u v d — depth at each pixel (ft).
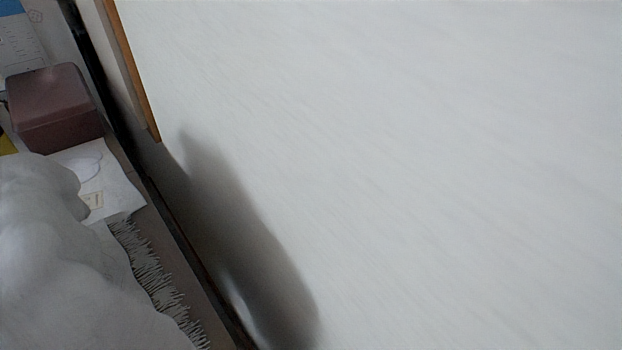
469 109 0.599
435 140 0.686
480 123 0.593
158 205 6.043
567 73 0.463
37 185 1.696
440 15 0.574
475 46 0.547
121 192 2.805
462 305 0.816
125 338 1.443
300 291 1.777
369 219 0.990
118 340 1.427
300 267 1.629
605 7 0.406
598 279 0.538
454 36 0.569
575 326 0.602
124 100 3.594
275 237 1.753
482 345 0.816
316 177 1.146
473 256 0.727
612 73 0.425
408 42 0.645
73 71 3.485
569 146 0.496
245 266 2.629
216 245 3.327
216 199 2.511
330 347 1.748
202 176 2.584
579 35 0.436
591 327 0.579
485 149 0.605
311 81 0.949
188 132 2.380
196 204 3.313
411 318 1.020
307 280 1.623
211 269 4.382
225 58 1.361
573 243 0.547
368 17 0.698
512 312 0.702
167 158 3.636
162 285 2.212
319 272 1.461
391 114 0.754
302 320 1.962
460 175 0.671
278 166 1.363
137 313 1.485
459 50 0.571
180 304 2.099
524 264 0.634
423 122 0.692
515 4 0.480
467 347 0.864
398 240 0.918
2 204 1.460
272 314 2.538
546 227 0.572
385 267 1.023
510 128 0.555
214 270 4.185
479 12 0.522
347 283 1.281
